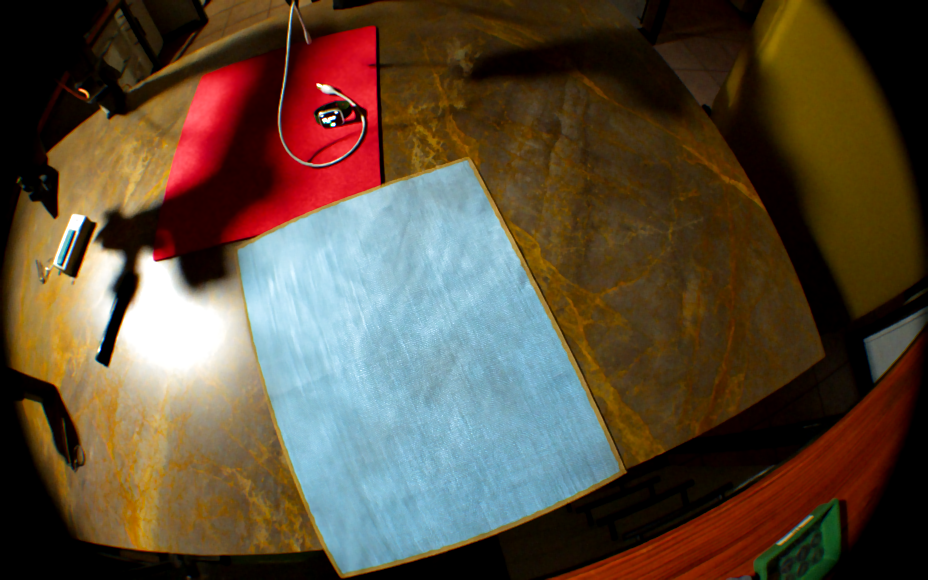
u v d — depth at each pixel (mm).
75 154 548
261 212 462
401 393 393
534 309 419
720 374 391
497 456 372
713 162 485
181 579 509
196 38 1871
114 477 349
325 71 544
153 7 1615
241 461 369
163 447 369
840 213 738
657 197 464
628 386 392
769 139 752
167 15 1743
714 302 419
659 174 476
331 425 382
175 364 403
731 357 397
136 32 1194
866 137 526
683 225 452
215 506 349
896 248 638
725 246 442
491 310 419
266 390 393
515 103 514
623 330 411
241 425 382
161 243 453
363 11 608
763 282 426
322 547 340
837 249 826
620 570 315
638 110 514
